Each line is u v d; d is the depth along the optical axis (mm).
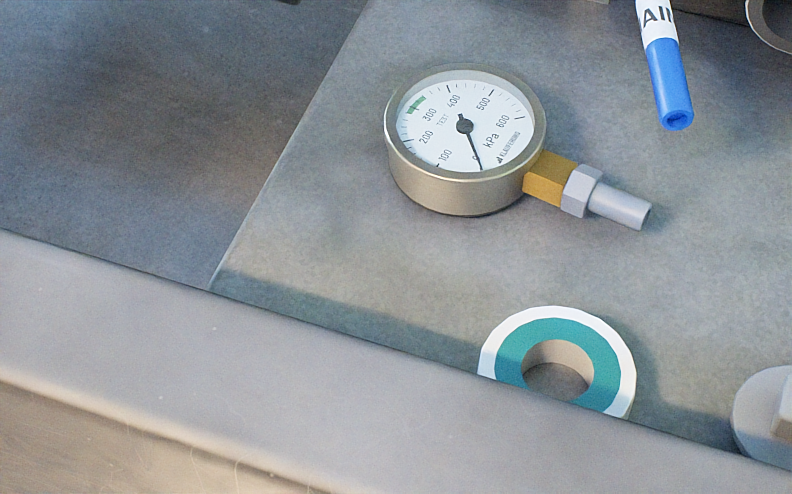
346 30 1217
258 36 1214
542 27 539
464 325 444
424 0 551
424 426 329
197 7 1241
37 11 1240
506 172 453
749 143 496
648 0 454
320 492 321
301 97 1162
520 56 528
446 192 459
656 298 450
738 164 489
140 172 1107
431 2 550
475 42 534
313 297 452
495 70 485
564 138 499
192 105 1157
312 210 477
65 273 361
